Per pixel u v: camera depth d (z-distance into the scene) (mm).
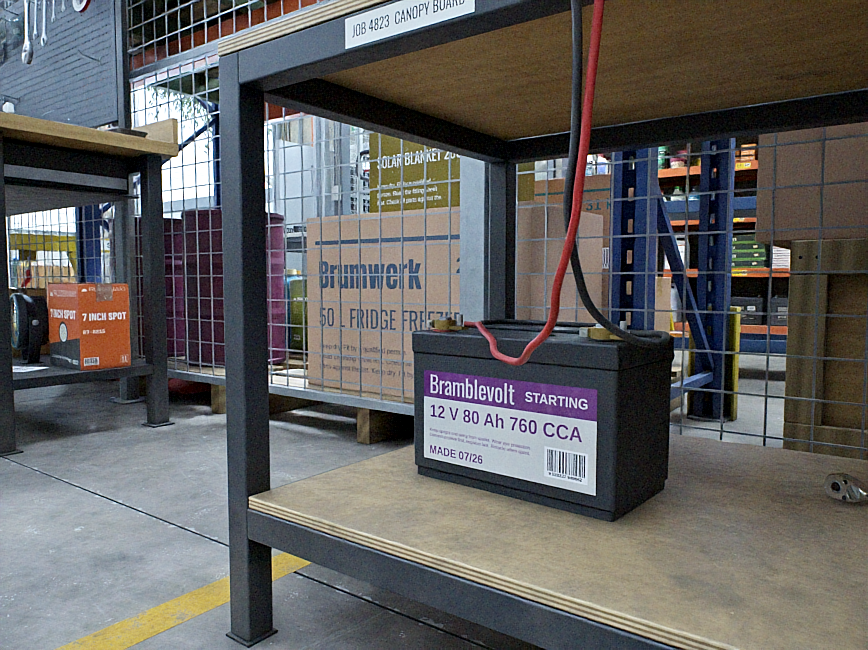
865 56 808
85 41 2369
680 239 5710
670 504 800
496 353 751
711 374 2170
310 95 884
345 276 1956
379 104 995
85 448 1829
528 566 626
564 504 778
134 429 2063
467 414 858
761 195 1388
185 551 1135
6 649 833
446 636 864
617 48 781
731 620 527
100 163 2014
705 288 2189
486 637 862
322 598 967
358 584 1012
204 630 878
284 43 740
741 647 488
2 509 1342
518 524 734
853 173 1290
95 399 2583
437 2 612
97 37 2317
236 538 845
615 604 553
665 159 5200
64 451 1797
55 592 985
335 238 1972
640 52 795
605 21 700
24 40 2661
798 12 676
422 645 843
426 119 1088
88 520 1281
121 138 1944
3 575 1042
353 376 1960
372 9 660
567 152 1222
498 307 1330
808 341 1350
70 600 960
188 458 1728
